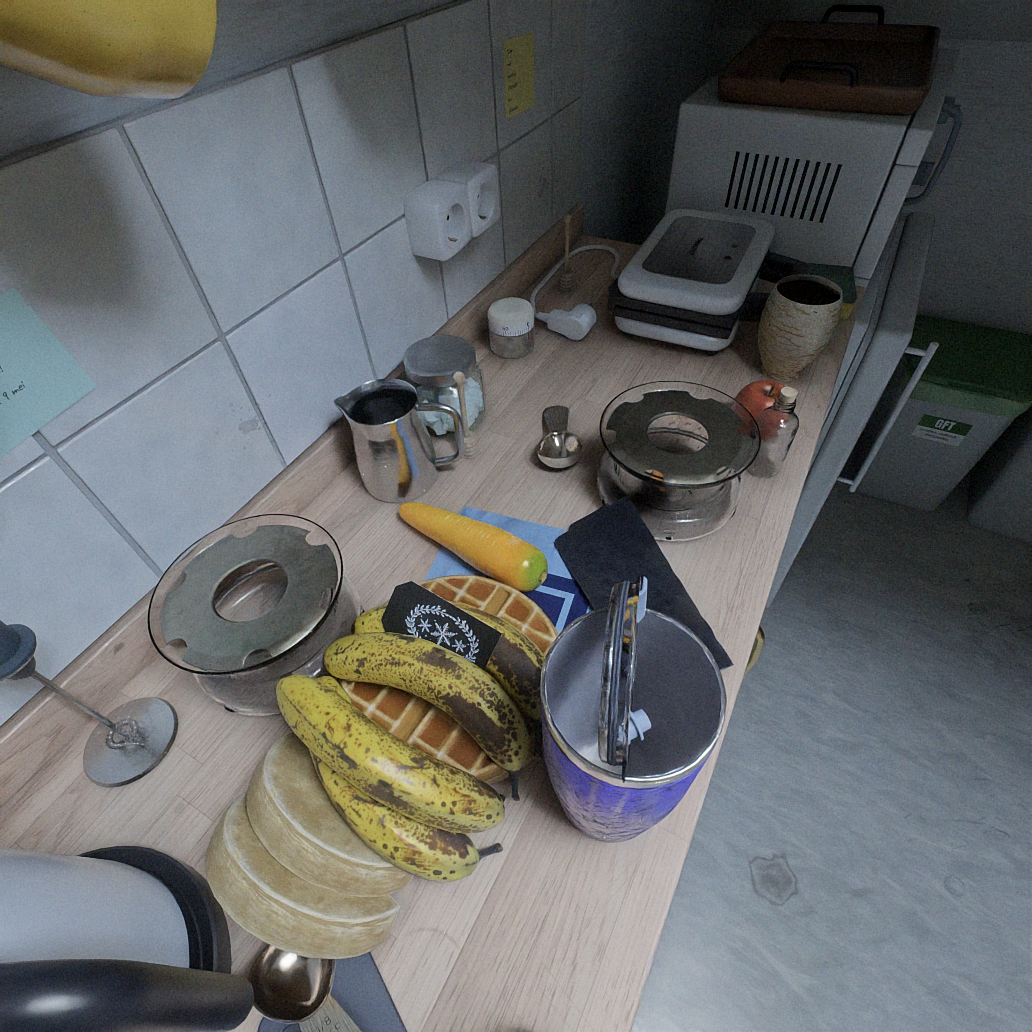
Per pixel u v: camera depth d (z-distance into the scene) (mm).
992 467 1630
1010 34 1200
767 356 706
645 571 536
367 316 622
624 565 541
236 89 421
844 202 828
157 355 436
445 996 355
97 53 215
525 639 436
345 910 347
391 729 425
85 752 459
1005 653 1426
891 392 1615
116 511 448
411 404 607
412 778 348
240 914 335
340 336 597
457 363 637
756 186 870
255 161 452
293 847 354
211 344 475
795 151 817
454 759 411
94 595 456
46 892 279
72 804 439
